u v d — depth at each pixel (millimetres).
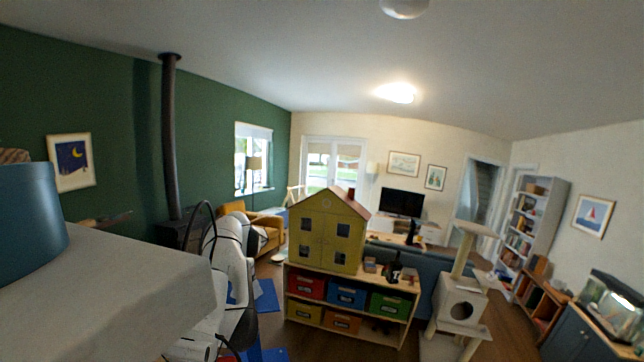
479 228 1385
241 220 787
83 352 62
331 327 2066
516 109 1886
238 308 445
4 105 557
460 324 1587
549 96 1259
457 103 2430
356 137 4470
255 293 1193
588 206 1525
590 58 597
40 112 790
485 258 4407
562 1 391
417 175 4383
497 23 733
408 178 4494
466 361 1650
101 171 1485
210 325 334
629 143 909
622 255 1082
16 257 81
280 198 5251
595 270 1212
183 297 119
